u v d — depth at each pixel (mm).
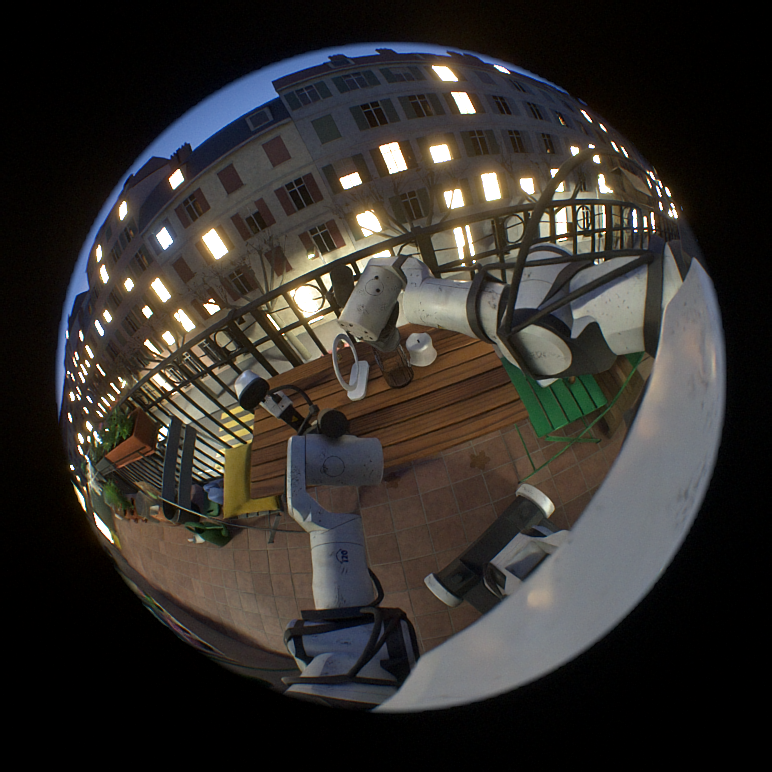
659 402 56
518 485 1209
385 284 414
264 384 745
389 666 143
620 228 757
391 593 1067
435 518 1248
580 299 212
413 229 767
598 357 211
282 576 1230
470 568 901
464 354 822
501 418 674
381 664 148
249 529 1462
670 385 53
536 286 240
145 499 1563
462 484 1308
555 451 1235
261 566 1289
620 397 979
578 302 214
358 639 186
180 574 1282
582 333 207
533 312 229
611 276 153
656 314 135
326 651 166
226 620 1009
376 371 886
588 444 1181
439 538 1182
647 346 164
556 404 916
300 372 993
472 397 735
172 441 957
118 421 823
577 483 1097
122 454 952
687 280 52
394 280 421
